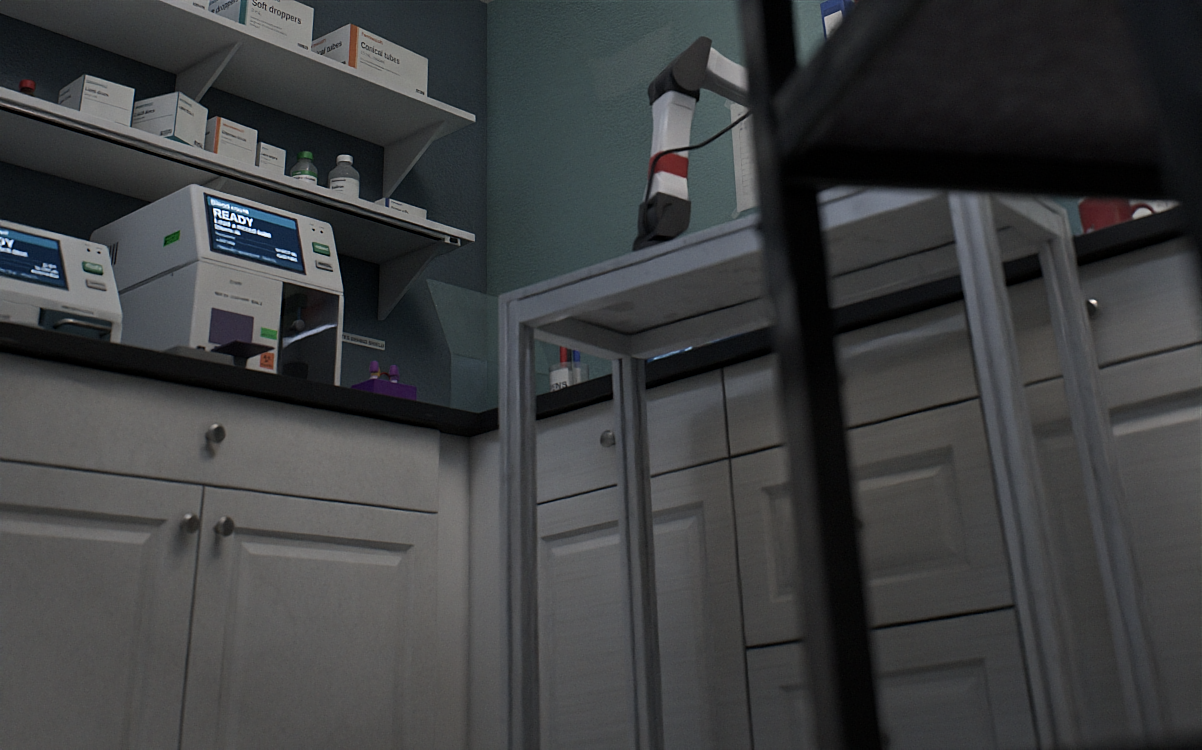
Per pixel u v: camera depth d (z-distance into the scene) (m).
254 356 2.615
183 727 2.151
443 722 2.542
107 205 3.067
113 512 2.185
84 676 2.065
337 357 2.784
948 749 2.034
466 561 2.711
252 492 2.384
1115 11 1.025
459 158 3.965
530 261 3.799
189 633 2.216
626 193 3.669
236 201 2.784
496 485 2.739
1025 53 1.072
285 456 2.457
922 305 2.295
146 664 2.147
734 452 2.433
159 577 2.207
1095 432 1.944
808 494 1.004
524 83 4.064
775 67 1.228
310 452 2.500
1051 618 1.614
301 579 2.397
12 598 2.026
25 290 2.357
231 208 2.762
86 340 2.222
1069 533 2.035
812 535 0.991
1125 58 1.092
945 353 2.253
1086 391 1.972
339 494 2.515
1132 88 1.140
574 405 2.678
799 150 1.105
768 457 2.388
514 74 4.105
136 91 3.226
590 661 2.467
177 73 3.319
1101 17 1.031
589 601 2.513
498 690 2.564
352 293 3.501
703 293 2.299
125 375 2.281
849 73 1.003
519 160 3.964
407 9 4.017
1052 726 1.576
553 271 3.733
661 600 2.421
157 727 2.120
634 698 2.198
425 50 4.014
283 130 3.515
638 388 2.437
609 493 2.568
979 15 1.015
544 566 2.608
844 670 0.996
